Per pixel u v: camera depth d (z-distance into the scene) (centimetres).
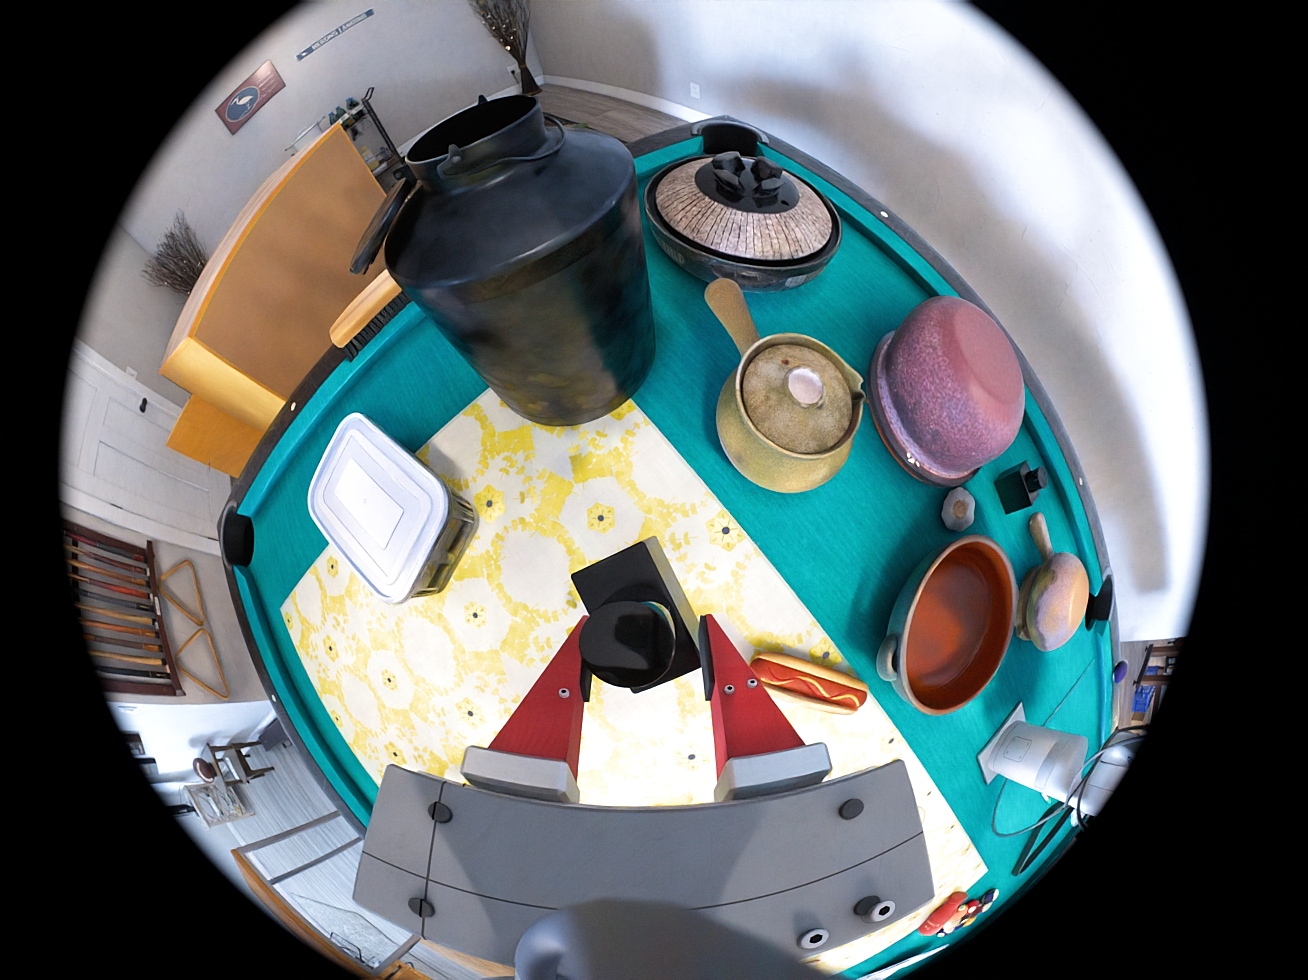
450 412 49.3
